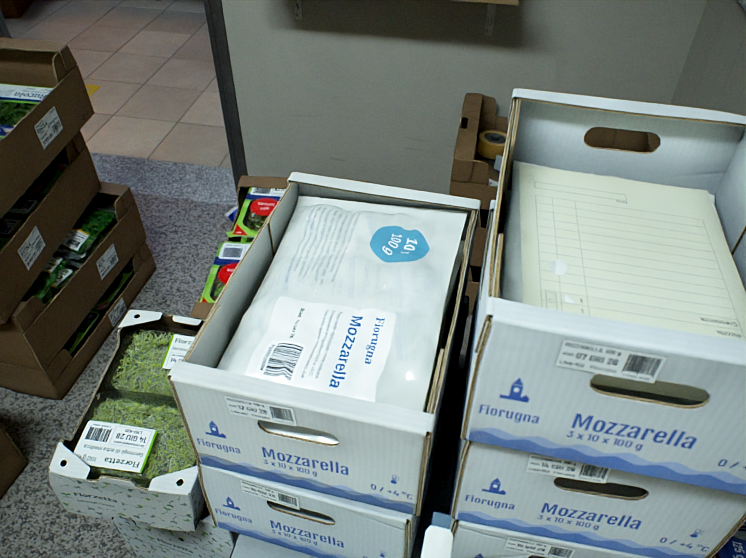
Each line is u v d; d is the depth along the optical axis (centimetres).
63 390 185.5
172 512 89.3
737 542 75.1
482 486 61.5
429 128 215.9
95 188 198.0
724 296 58.4
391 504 67.0
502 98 203.6
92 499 89.2
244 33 205.2
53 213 175.8
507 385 49.7
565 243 62.1
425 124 215.1
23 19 393.7
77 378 191.2
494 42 192.0
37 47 170.1
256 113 224.7
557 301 56.3
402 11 190.9
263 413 60.9
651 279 59.3
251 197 185.2
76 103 178.0
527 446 54.5
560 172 70.8
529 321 45.1
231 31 205.5
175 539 108.8
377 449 60.4
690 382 45.0
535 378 48.5
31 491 165.2
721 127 68.7
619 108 68.3
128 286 210.8
